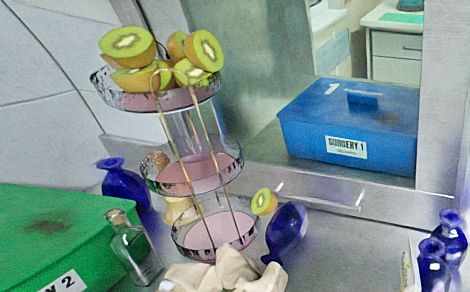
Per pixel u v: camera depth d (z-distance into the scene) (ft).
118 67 1.862
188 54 1.833
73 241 2.033
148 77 1.719
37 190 2.366
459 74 1.950
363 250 2.489
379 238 2.578
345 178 2.554
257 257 2.438
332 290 2.236
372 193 2.562
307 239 2.566
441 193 2.411
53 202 2.277
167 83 1.863
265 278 1.977
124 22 2.261
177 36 1.939
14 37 2.586
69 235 2.066
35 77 2.657
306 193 2.723
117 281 2.279
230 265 2.055
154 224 2.676
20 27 2.604
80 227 2.112
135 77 1.681
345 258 2.433
